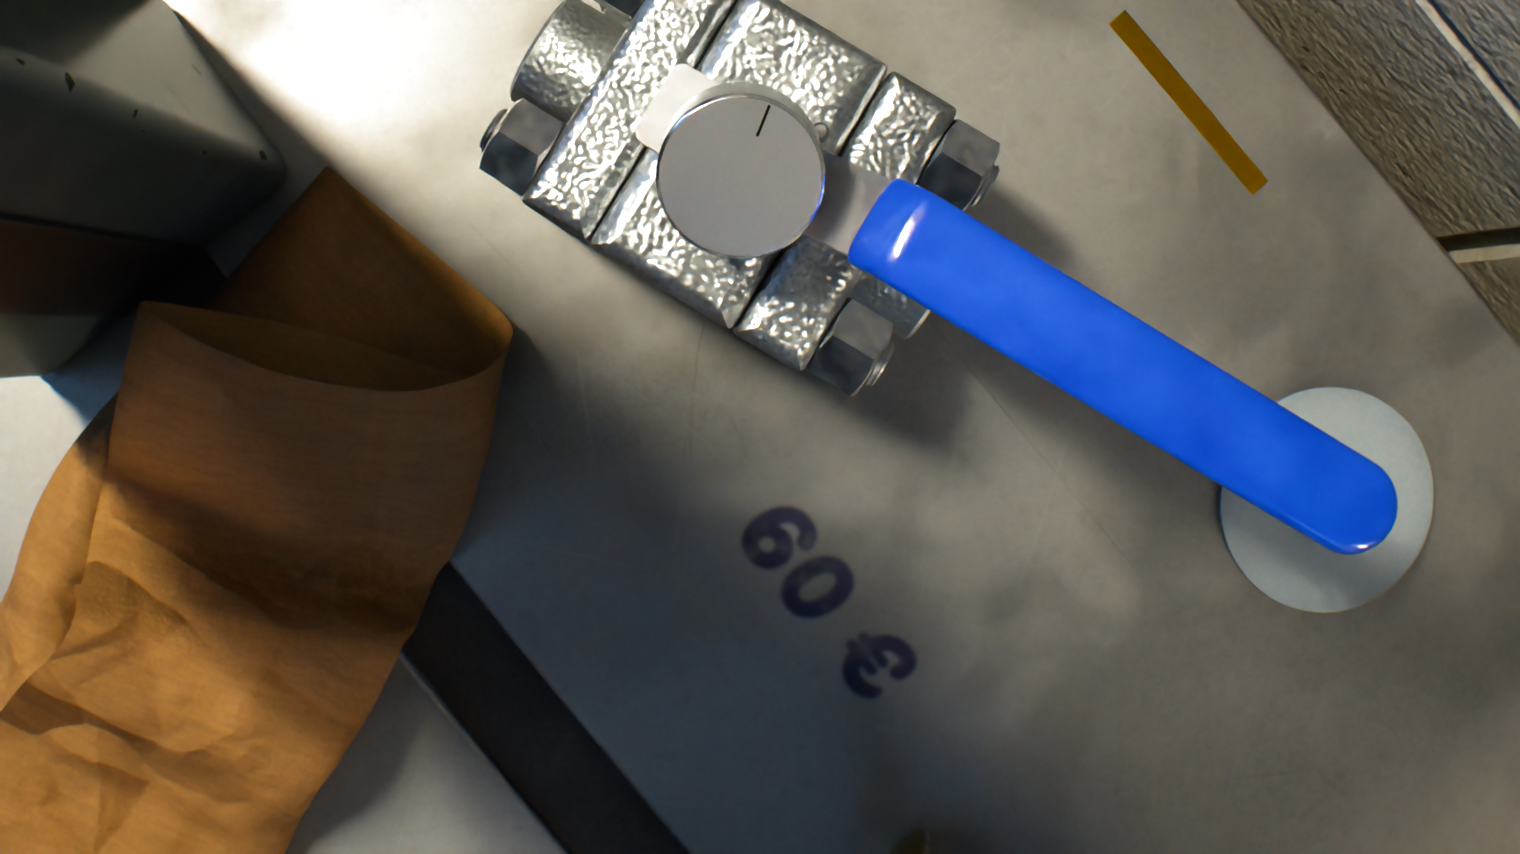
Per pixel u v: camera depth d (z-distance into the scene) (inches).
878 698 18.74
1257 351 19.27
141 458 18.40
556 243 19.57
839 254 16.78
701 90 16.61
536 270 19.53
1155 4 19.90
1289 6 22.55
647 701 18.77
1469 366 19.19
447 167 19.72
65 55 13.03
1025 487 19.08
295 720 17.29
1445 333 19.26
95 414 19.33
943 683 18.76
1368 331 19.28
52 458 19.26
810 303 16.71
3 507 19.17
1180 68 19.78
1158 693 18.69
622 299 19.47
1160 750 18.59
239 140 17.65
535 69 17.95
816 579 18.96
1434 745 18.52
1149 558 18.93
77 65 13.17
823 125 16.56
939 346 19.34
